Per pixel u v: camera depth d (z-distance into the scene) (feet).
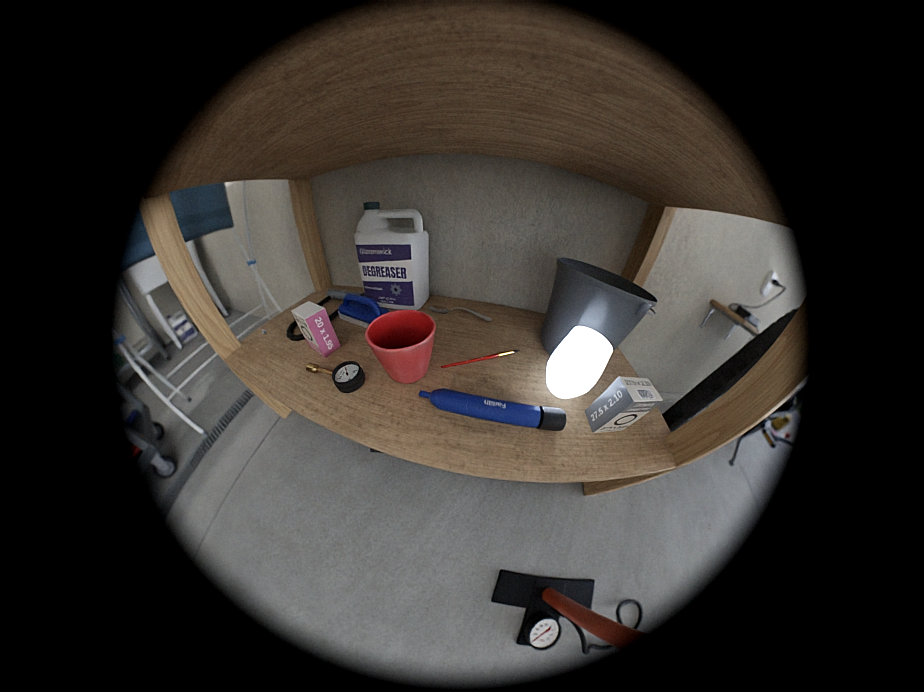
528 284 1.639
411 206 1.349
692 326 1.346
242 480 0.775
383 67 0.181
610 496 1.078
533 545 0.855
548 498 1.162
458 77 0.250
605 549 0.706
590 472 0.573
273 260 1.907
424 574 0.678
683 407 0.693
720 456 0.944
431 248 1.585
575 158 0.670
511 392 0.937
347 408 0.755
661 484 1.017
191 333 1.919
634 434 0.694
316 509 0.881
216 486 0.583
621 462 0.584
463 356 1.142
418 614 0.428
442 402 0.762
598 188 0.954
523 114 0.411
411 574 0.665
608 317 0.776
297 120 0.297
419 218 1.167
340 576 0.534
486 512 1.093
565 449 0.673
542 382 1.006
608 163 0.574
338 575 0.535
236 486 0.704
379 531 0.885
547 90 0.249
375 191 1.277
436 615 0.435
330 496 1.003
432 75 0.240
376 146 0.759
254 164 0.457
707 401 0.540
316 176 1.163
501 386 0.968
